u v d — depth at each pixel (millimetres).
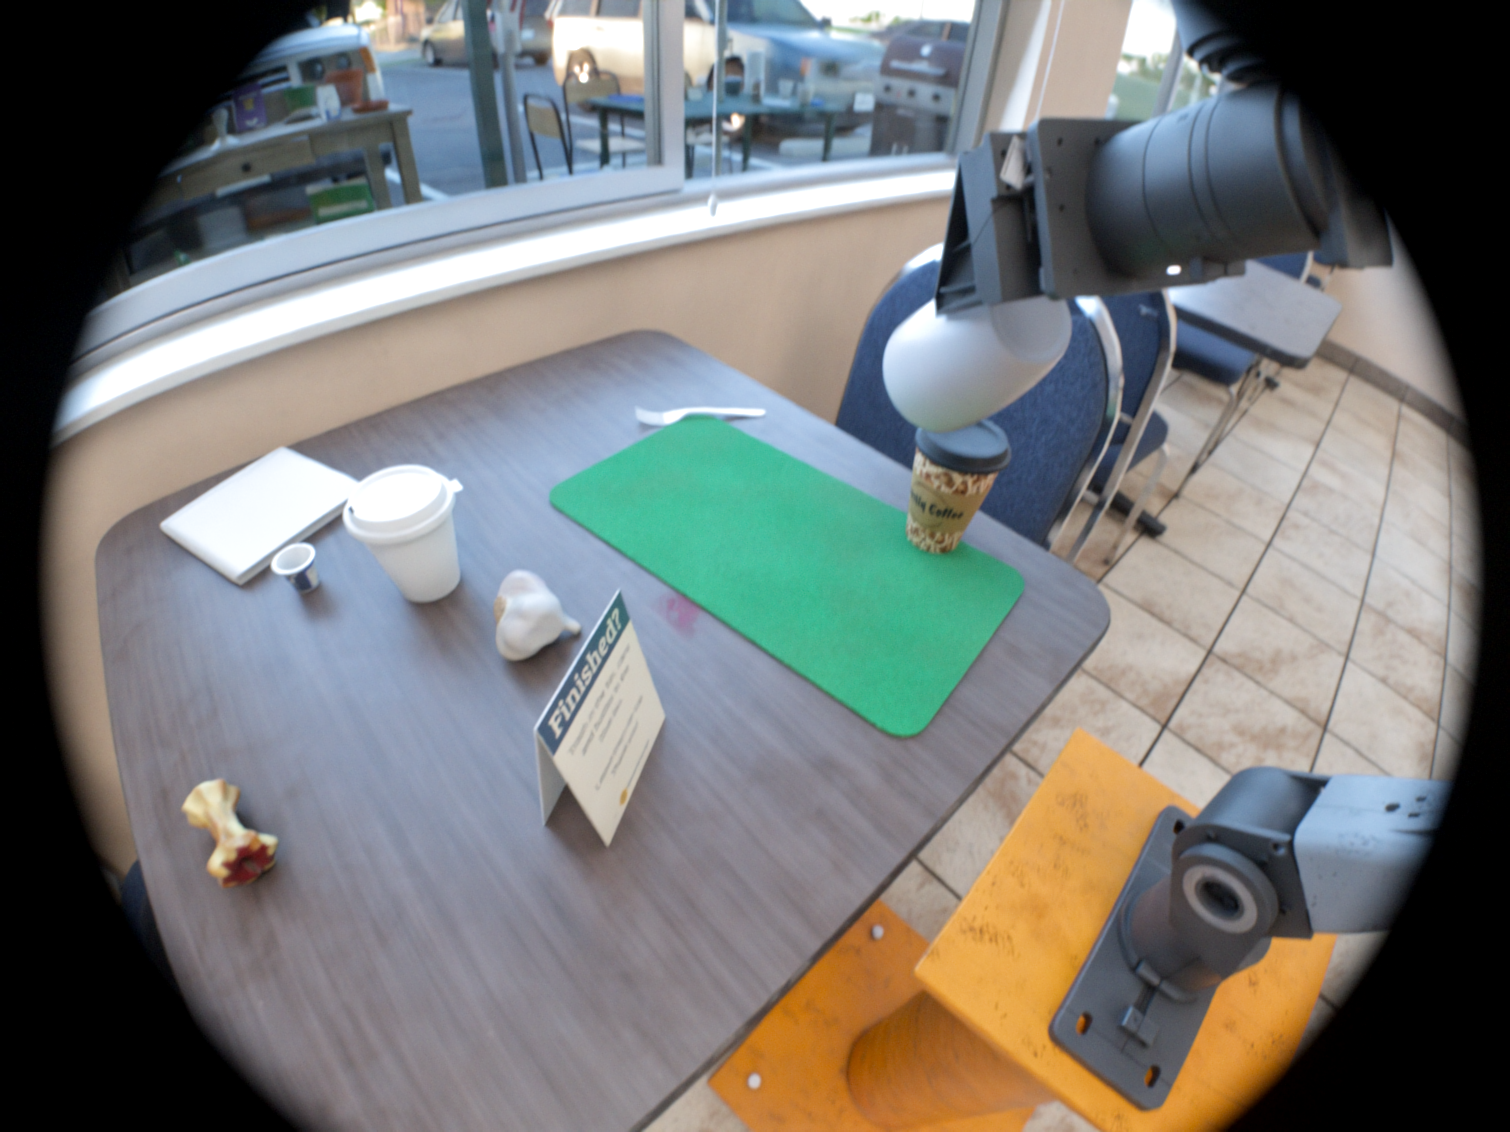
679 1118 827
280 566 505
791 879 380
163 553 540
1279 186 165
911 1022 612
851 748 448
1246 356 1811
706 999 329
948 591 565
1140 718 1382
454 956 333
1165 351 1008
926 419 407
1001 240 258
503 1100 285
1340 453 2390
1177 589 1702
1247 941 254
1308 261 1737
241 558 525
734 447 710
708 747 442
